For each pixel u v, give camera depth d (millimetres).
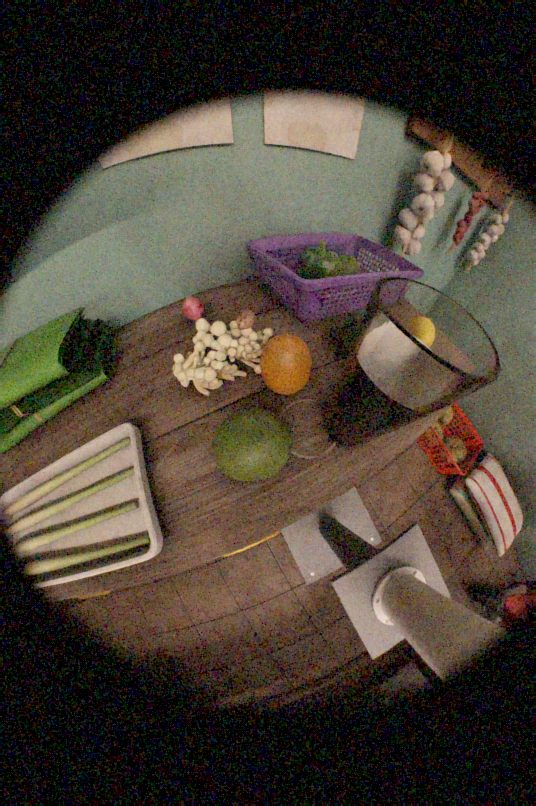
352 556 367
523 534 572
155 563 113
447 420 927
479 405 793
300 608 588
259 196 197
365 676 377
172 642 426
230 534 135
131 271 200
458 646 67
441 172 157
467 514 729
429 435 917
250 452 115
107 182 84
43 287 120
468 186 224
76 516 114
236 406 193
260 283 318
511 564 578
